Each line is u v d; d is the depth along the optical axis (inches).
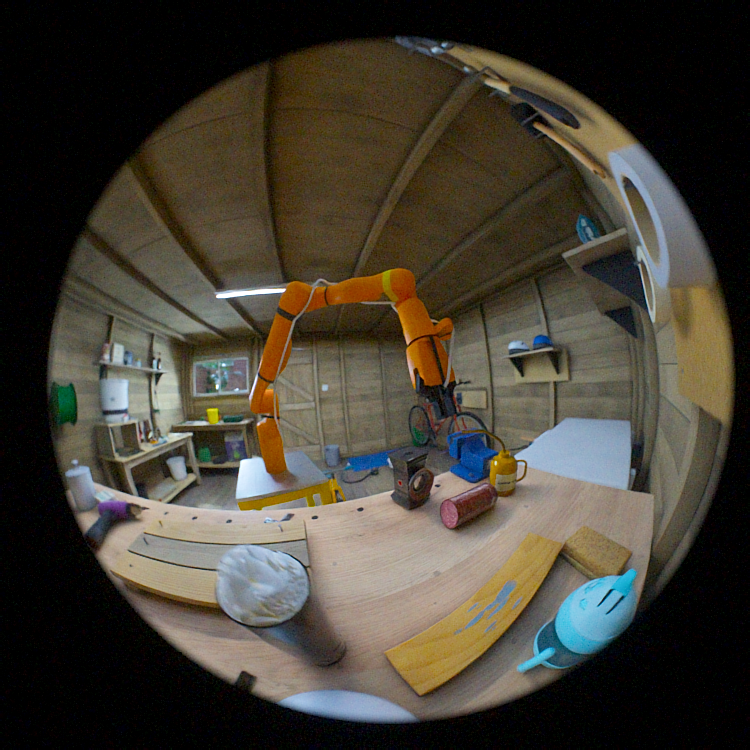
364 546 10.87
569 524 7.58
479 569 7.22
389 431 130.45
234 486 66.65
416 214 32.17
